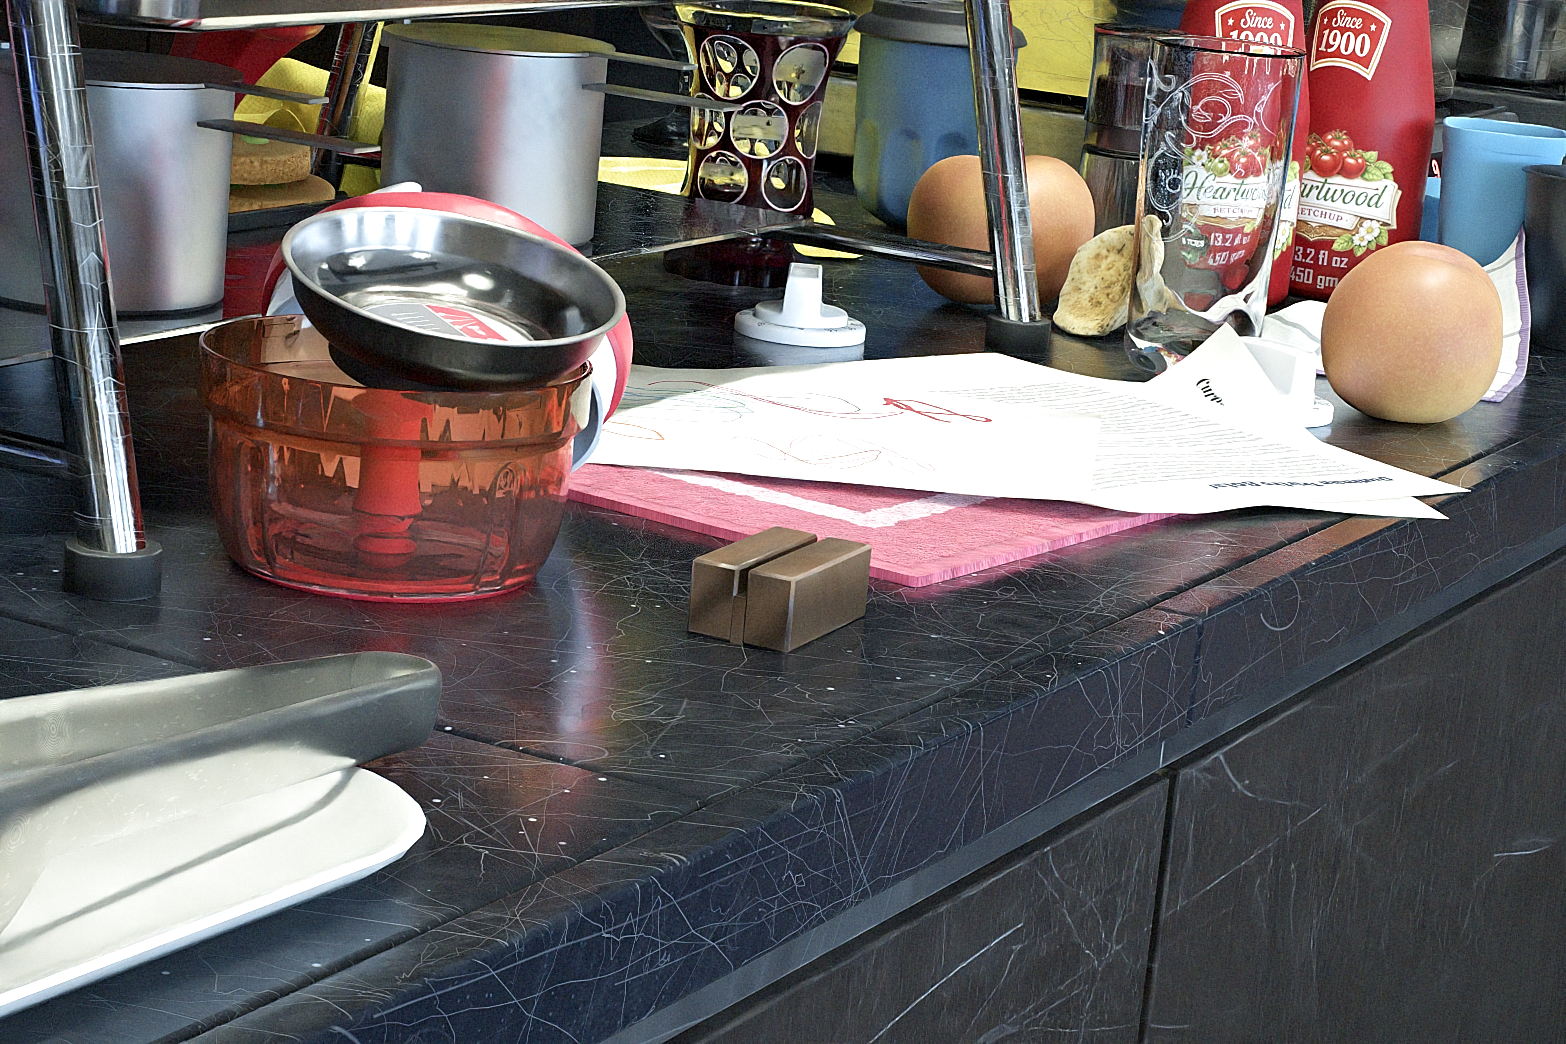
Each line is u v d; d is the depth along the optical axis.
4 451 1.087
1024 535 1.249
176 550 1.135
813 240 1.677
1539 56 2.491
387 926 0.818
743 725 1.002
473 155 1.486
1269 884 1.295
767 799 0.938
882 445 1.368
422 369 1.060
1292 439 1.472
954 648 1.106
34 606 1.055
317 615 1.075
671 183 2.030
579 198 1.513
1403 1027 1.487
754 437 1.363
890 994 1.015
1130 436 1.449
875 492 1.295
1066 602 1.176
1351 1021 1.419
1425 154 1.855
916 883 1.031
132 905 0.798
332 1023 0.758
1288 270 1.823
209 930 0.773
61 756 0.840
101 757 0.781
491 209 1.165
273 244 1.456
